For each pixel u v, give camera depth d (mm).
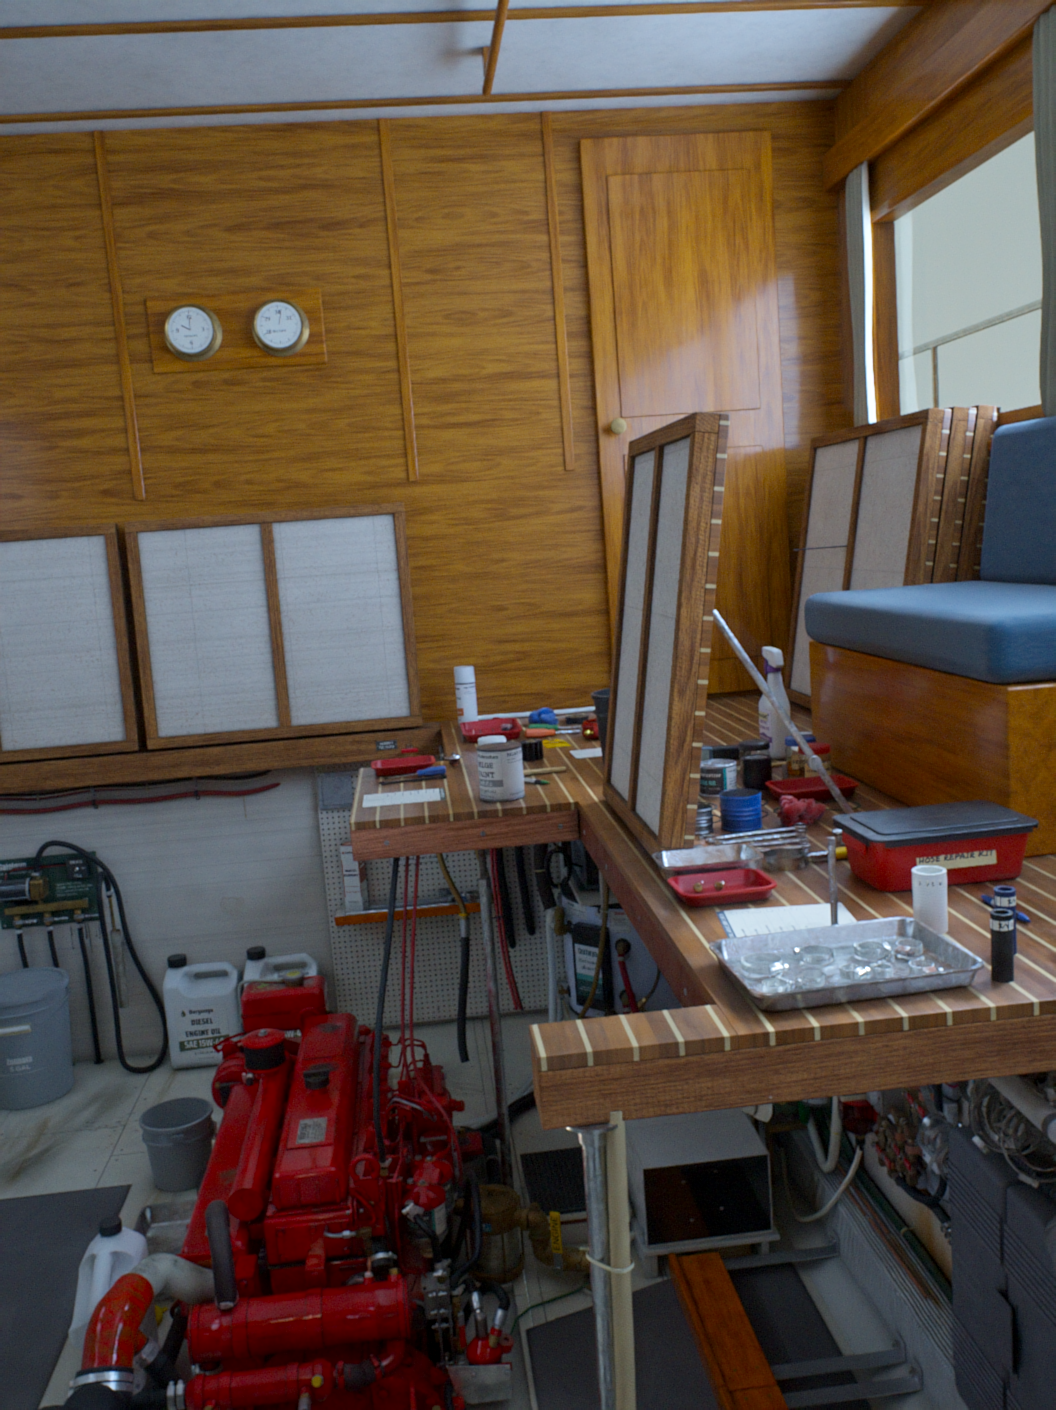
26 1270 3016
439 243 4045
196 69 3467
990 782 2180
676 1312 2674
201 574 4014
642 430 4155
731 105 4081
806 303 4190
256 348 4015
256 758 4062
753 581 4252
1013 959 1591
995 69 3044
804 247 4165
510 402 4134
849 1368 2413
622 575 2740
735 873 2098
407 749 4021
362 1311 2349
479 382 4115
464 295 4074
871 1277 2588
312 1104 2804
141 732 4152
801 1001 1544
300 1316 2341
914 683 2474
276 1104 2938
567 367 4130
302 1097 2843
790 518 4279
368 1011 4337
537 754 3391
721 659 4283
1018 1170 1893
